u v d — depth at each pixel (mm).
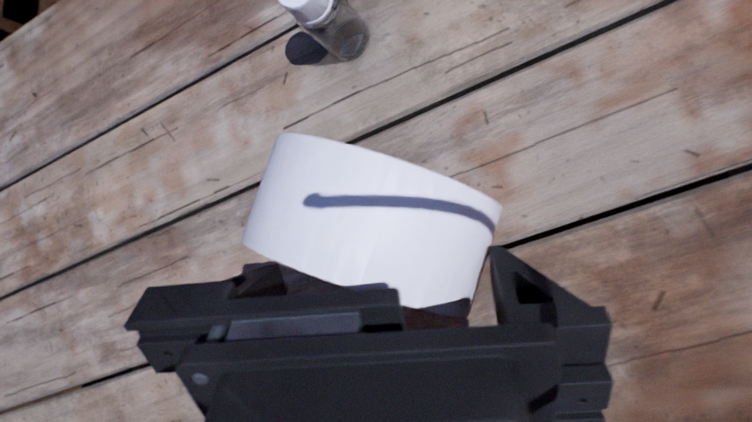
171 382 407
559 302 161
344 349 127
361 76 363
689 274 279
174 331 155
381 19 361
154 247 424
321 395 121
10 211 496
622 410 286
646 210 289
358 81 364
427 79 345
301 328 139
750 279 268
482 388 116
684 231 281
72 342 451
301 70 383
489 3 332
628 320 288
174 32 434
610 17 304
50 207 475
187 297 154
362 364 127
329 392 122
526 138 317
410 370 123
